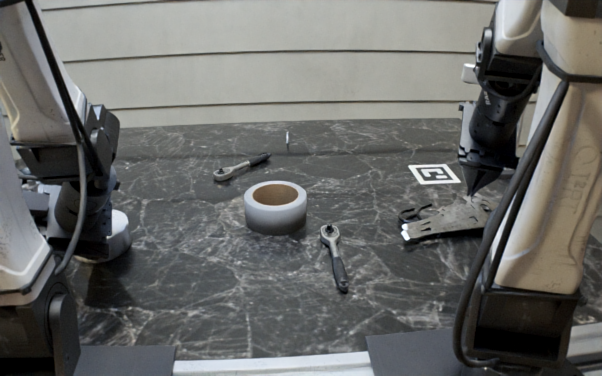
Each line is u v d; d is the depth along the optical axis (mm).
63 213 519
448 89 1331
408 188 857
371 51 1273
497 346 343
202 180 893
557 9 216
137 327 532
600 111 226
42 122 375
